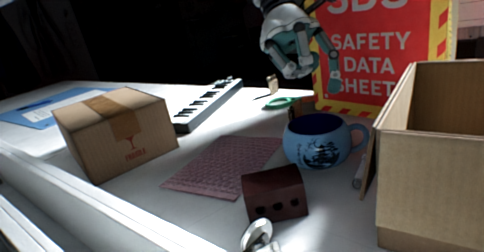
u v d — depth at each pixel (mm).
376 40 542
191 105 812
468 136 234
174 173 558
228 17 5797
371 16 531
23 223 312
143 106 588
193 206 457
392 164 264
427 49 488
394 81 548
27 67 3390
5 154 514
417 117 456
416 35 492
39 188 447
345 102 641
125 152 584
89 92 1348
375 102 592
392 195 269
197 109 776
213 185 491
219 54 5730
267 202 378
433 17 465
